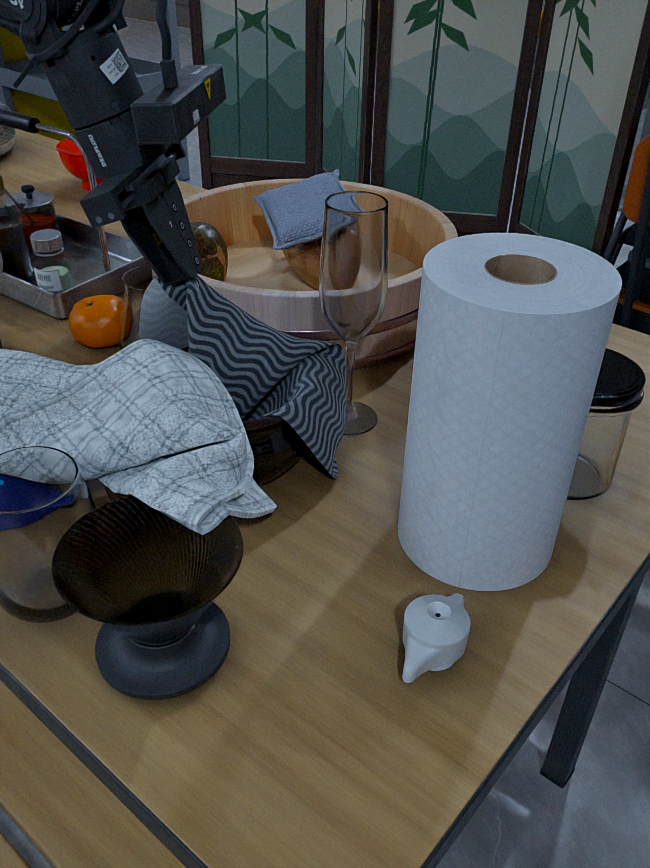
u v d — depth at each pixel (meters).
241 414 0.672
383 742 0.484
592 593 0.585
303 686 0.516
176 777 0.464
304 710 0.502
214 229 0.890
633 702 1.382
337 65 2.270
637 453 0.726
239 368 0.650
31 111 3.103
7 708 0.855
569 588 0.589
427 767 0.471
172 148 0.649
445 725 0.494
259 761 0.473
